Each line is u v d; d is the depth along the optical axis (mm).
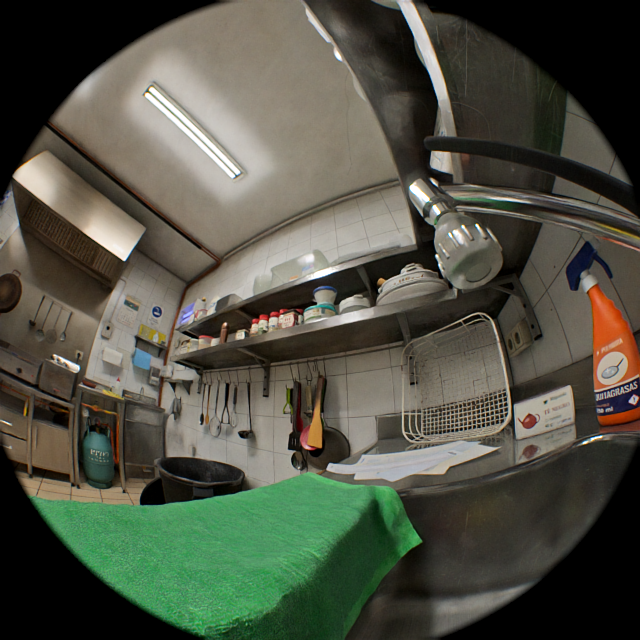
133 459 946
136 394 1461
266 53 333
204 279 2149
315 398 842
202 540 60
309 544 80
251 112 748
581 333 158
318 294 858
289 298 1080
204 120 710
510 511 87
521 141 111
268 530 98
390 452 448
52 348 624
